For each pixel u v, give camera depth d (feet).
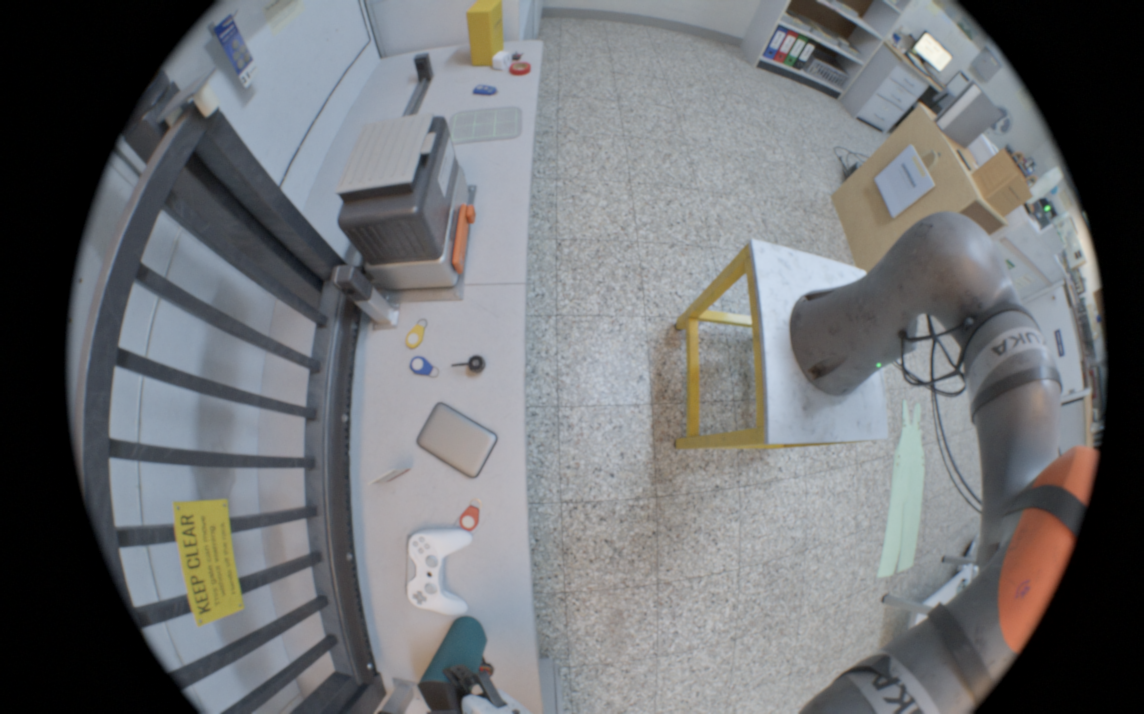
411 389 1.859
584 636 3.169
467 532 1.689
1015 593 0.218
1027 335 0.546
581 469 3.603
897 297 1.325
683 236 4.378
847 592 3.492
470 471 1.751
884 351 1.591
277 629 0.810
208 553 0.599
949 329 1.110
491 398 1.897
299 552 1.536
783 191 4.857
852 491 3.836
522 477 1.820
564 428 3.682
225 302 1.356
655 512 3.570
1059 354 2.943
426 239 1.512
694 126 4.980
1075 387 2.364
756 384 2.237
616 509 3.541
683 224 4.425
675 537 3.525
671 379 3.919
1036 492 0.317
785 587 3.469
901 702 0.278
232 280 1.398
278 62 1.167
